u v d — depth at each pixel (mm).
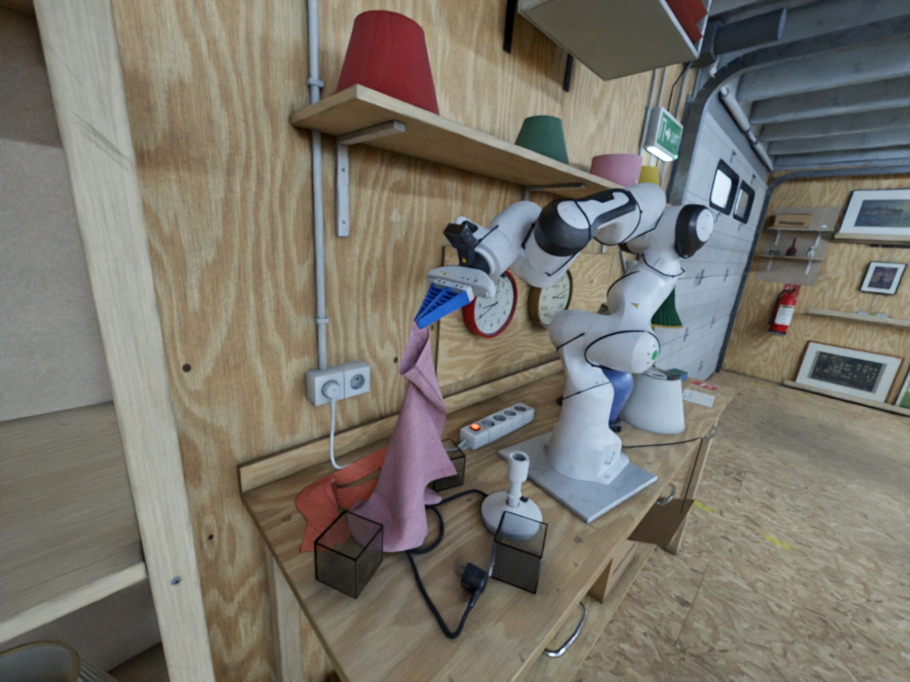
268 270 703
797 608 1557
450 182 961
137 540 328
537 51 1067
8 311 475
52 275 494
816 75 2225
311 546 639
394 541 631
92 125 227
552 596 584
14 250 466
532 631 529
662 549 1814
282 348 759
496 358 1283
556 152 922
